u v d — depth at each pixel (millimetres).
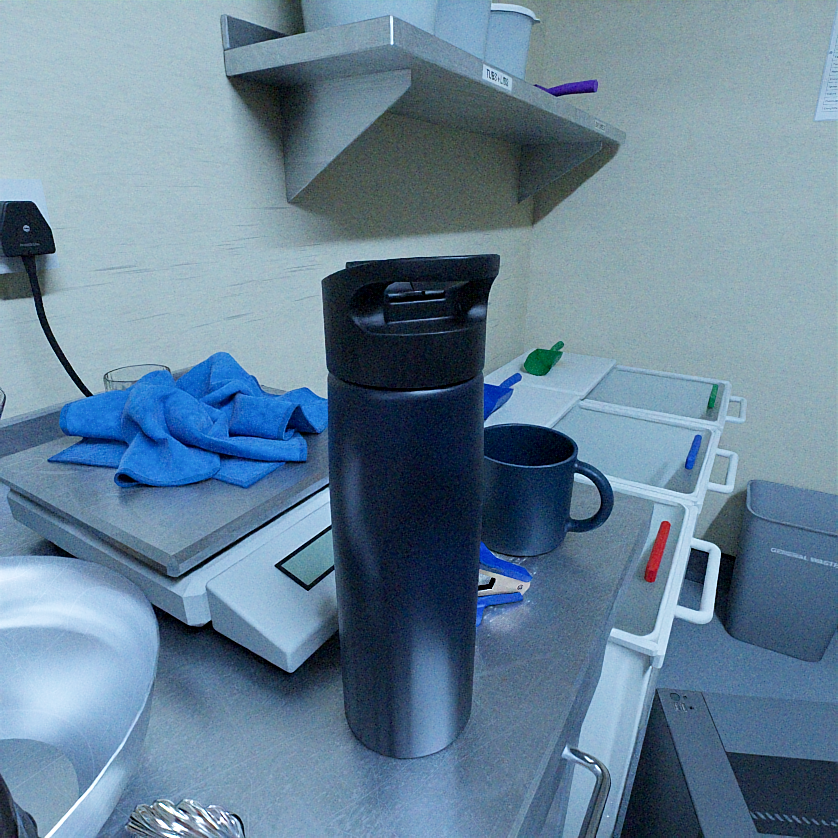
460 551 241
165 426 438
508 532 430
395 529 226
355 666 267
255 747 283
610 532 473
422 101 902
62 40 546
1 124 517
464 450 225
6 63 510
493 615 377
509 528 428
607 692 675
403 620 244
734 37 1333
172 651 345
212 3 677
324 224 932
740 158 1406
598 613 378
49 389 605
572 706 314
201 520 357
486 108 965
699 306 1567
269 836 242
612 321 1711
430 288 248
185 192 700
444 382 209
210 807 242
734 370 1571
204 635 358
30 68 527
